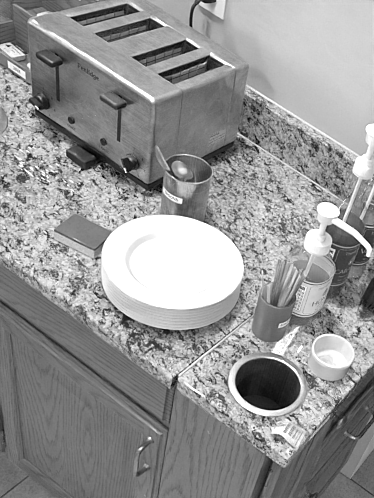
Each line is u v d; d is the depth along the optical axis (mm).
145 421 1244
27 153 1318
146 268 1143
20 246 1160
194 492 1256
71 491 1607
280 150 1535
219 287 1146
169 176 1231
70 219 1204
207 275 1173
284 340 1196
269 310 1125
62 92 1293
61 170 1315
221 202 1393
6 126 1348
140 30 1371
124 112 1236
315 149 1484
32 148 1331
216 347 1142
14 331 1314
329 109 1449
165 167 1209
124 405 1253
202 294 1125
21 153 1313
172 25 1377
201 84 1273
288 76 1458
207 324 1141
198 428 1127
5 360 1405
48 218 1222
